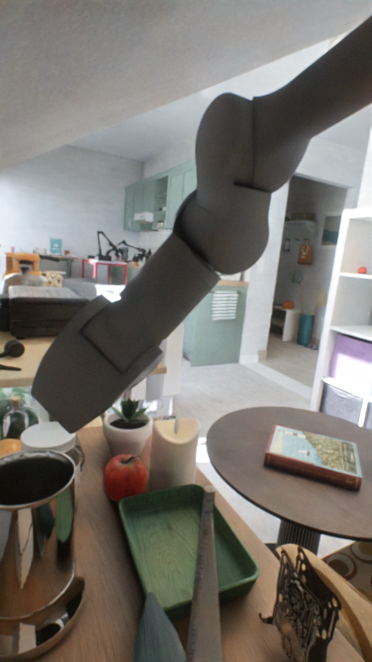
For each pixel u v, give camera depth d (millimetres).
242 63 586
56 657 319
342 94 207
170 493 515
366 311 2452
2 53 205
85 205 6048
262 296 3840
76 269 6215
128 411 626
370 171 2478
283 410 1419
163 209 5048
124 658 323
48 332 980
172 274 312
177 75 460
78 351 326
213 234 294
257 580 415
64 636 337
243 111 257
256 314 3857
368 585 805
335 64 202
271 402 2901
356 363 2202
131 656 326
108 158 6050
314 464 980
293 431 1162
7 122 335
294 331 5295
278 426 1188
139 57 321
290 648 321
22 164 5490
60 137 515
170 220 4650
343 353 2284
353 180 4215
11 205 5544
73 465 351
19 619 312
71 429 343
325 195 4903
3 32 184
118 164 6147
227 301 3558
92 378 325
